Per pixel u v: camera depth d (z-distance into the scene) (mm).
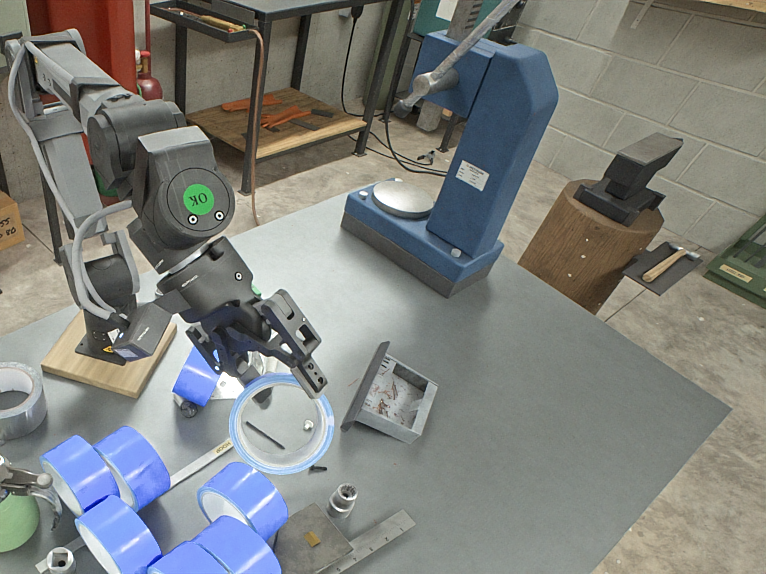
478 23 2407
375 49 2971
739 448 1749
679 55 2170
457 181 807
